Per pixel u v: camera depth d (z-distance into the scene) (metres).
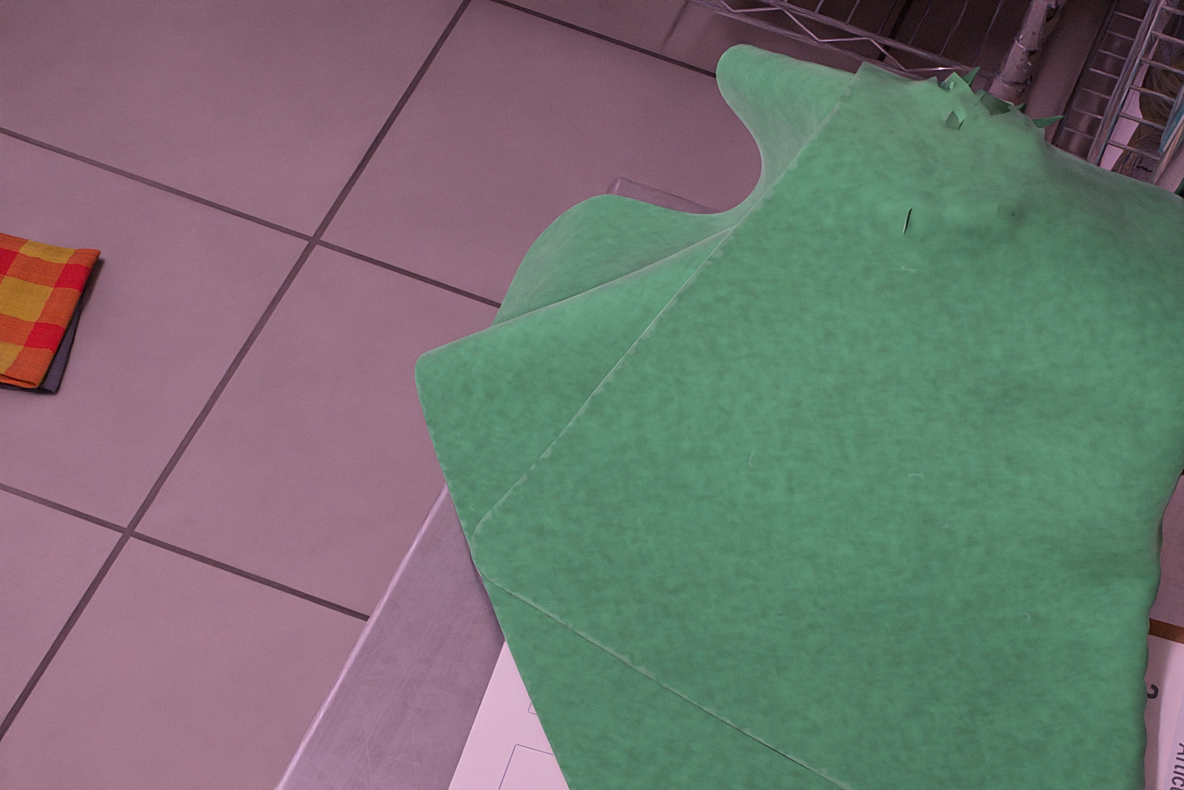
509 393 0.839
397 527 1.897
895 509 0.824
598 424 0.834
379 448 1.931
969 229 0.755
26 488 1.871
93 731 1.776
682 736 0.789
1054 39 2.252
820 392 0.807
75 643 1.810
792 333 0.795
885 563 0.827
